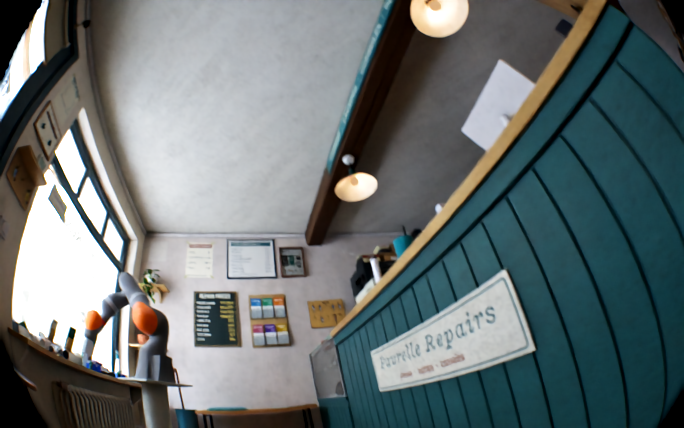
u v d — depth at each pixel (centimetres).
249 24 144.0
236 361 238.8
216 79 168.6
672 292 22.7
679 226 22.9
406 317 101.8
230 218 294.3
